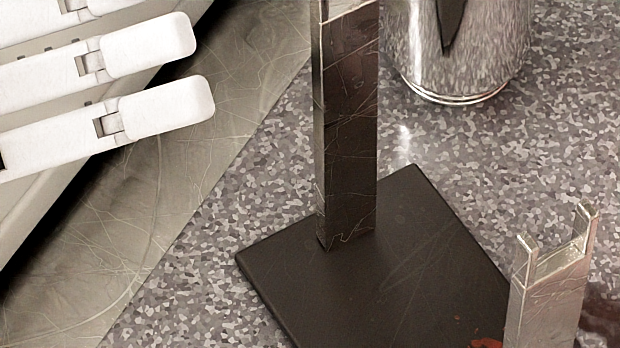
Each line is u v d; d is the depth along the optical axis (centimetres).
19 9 54.3
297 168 76.2
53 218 77.6
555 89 78.4
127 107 54.4
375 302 71.3
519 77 78.9
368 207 71.9
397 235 73.2
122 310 74.7
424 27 73.4
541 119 77.5
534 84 78.6
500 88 78.2
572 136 76.9
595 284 72.3
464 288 71.6
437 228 73.4
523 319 56.4
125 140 55.1
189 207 77.8
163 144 79.9
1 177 54.6
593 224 54.2
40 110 72.0
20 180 72.9
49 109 72.7
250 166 76.3
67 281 75.6
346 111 66.1
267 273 72.2
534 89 78.5
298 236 73.3
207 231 74.3
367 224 72.9
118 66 54.2
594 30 80.5
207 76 82.2
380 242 73.0
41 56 54.6
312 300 71.4
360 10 62.0
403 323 70.7
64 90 54.6
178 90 53.2
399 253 72.7
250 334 71.3
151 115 53.9
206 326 71.6
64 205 78.0
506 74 76.1
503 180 75.6
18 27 54.4
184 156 79.5
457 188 75.4
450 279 71.9
